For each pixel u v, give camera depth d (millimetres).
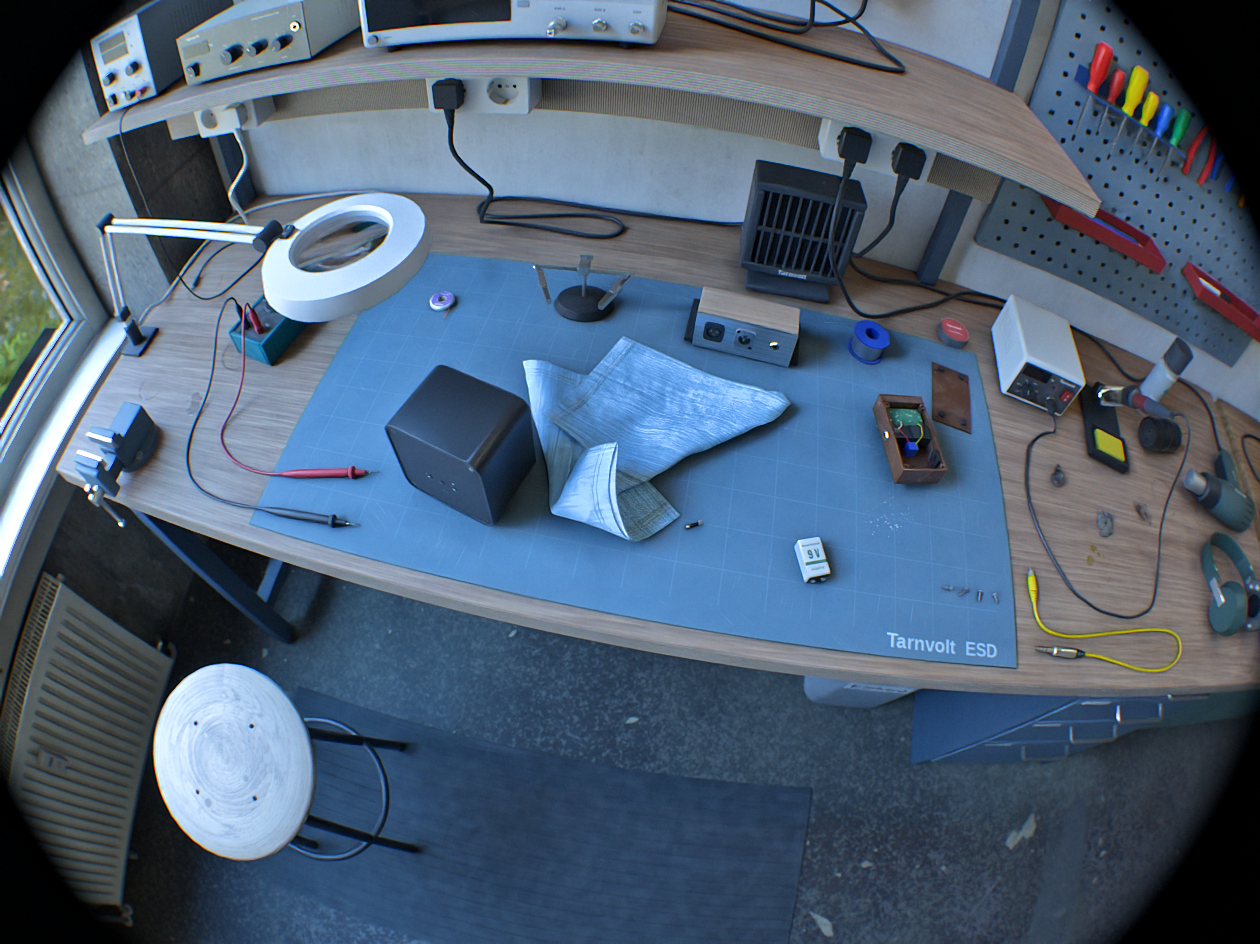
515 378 787
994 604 639
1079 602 640
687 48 515
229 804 707
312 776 760
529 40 519
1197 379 905
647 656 1512
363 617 1526
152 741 1256
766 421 742
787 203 775
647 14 460
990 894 1127
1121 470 748
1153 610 629
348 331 832
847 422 771
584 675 1480
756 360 819
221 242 970
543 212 988
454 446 577
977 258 911
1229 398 894
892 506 707
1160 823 1132
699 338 811
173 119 698
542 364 770
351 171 1008
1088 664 594
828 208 767
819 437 756
